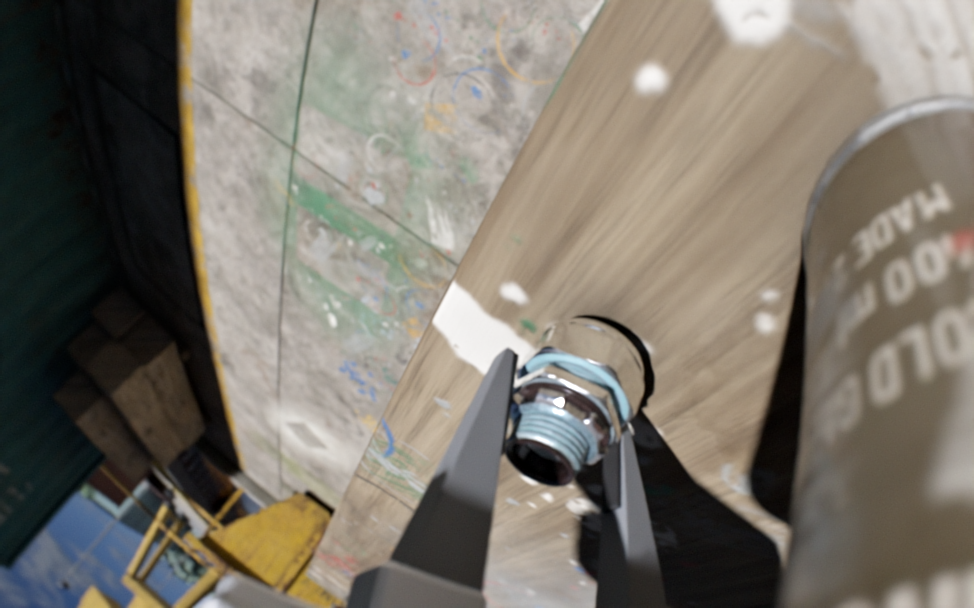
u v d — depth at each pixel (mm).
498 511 275
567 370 127
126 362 2602
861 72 75
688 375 144
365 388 2024
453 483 100
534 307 158
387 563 80
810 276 83
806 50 78
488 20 843
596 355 127
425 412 237
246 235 1730
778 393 132
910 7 62
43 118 1676
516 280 154
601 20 94
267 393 2729
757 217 105
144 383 2771
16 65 1380
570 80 107
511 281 156
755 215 105
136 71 1436
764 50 82
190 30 1189
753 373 132
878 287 53
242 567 3216
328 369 2086
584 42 100
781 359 124
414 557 85
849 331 55
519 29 827
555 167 123
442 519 93
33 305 2221
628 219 122
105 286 2825
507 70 895
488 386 124
